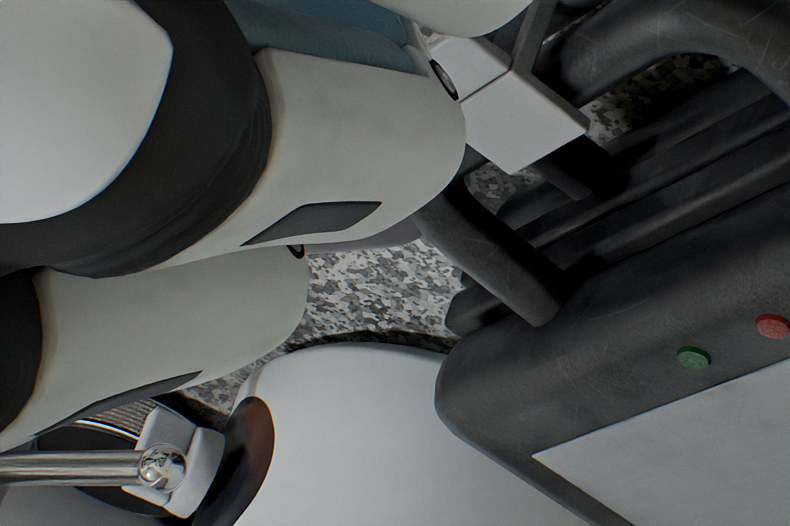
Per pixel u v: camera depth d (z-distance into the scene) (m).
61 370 0.106
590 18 0.387
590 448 0.484
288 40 0.108
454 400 0.494
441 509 0.607
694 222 0.448
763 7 0.367
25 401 0.104
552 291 0.464
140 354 0.119
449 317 0.521
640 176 0.474
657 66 0.497
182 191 0.092
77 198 0.088
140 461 0.430
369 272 0.625
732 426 0.454
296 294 0.147
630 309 0.439
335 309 0.651
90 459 0.441
